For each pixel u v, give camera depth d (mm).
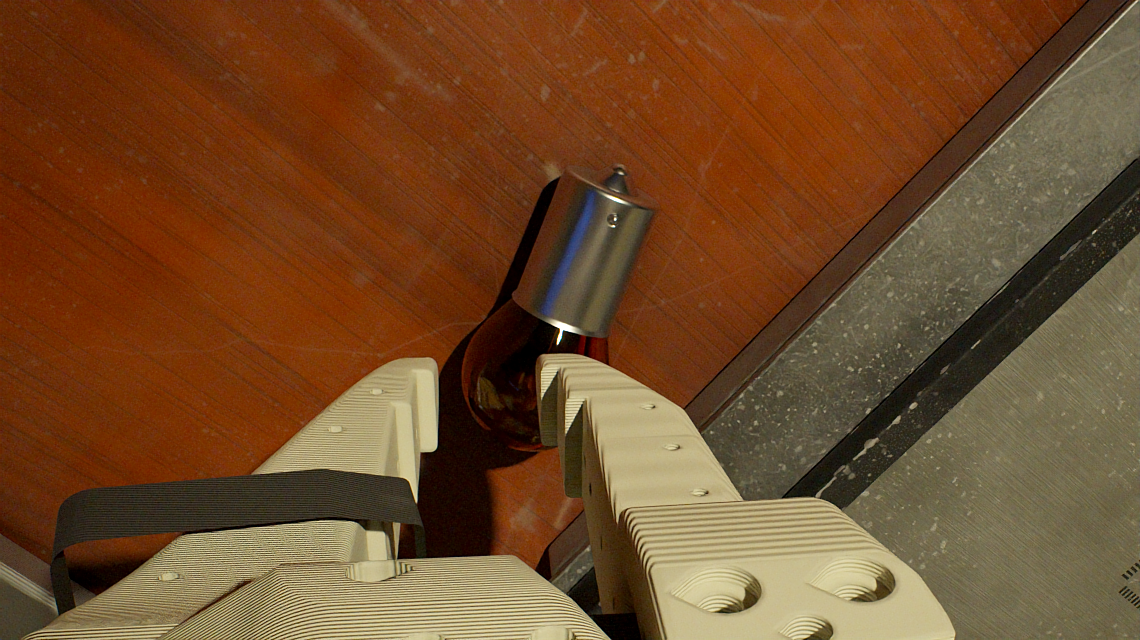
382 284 191
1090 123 189
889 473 214
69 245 178
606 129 186
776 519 97
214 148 175
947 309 200
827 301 198
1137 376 214
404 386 140
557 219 178
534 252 182
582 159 187
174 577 103
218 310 188
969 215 193
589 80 182
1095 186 195
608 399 140
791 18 183
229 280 186
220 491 111
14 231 176
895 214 196
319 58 172
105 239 179
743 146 192
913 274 196
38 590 196
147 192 177
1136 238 200
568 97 182
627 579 96
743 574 87
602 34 179
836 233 203
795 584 86
